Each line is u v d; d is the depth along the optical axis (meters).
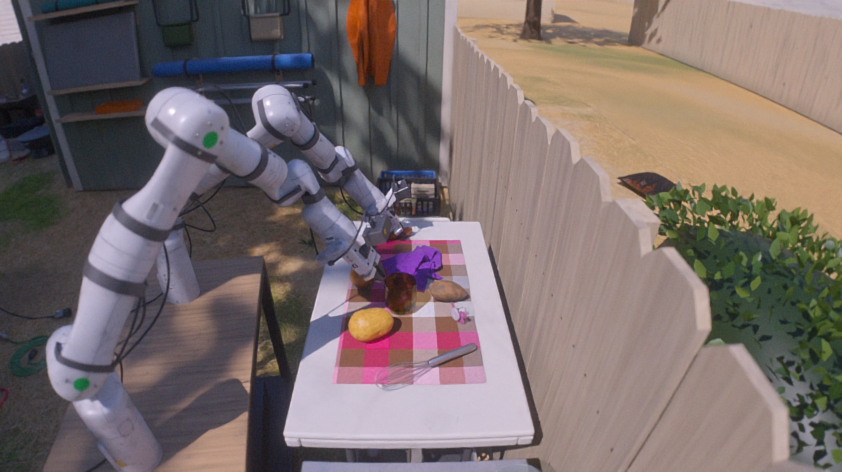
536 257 1.025
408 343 0.981
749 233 1.137
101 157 3.159
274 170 0.771
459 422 0.807
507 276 1.328
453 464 0.761
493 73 1.513
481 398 0.856
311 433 0.777
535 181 1.026
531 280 1.065
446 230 1.408
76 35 2.548
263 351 1.925
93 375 0.566
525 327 1.113
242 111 3.038
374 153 3.252
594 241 0.703
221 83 2.920
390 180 2.891
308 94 2.983
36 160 3.976
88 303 0.540
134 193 3.250
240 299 1.169
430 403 0.845
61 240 2.634
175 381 0.914
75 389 0.549
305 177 0.861
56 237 2.669
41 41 2.626
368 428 0.792
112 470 0.707
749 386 0.333
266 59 2.724
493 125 1.532
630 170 3.831
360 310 0.973
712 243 1.137
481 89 1.762
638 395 0.532
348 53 2.858
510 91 1.260
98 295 0.543
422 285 1.159
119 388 0.652
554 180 0.894
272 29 2.632
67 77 2.652
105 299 0.548
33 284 2.214
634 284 0.558
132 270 0.561
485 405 0.841
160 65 2.700
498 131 1.440
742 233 1.121
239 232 2.784
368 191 1.243
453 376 0.901
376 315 0.962
